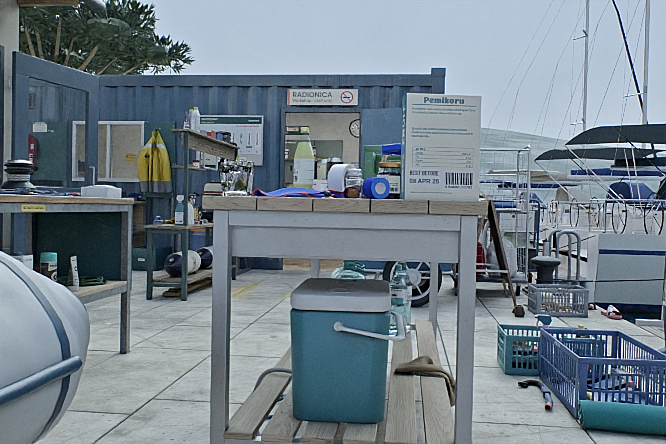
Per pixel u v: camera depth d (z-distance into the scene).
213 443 1.560
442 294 5.923
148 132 7.968
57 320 1.081
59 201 2.654
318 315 1.620
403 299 2.693
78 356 1.097
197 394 2.656
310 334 1.624
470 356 1.486
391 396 1.874
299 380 1.638
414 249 1.536
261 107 7.880
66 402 1.108
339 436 2.205
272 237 1.575
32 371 0.981
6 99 5.138
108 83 8.060
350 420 1.630
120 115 8.054
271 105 7.833
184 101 7.994
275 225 1.538
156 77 7.988
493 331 4.171
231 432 1.555
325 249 1.561
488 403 2.618
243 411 1.710
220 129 7.899
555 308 4.802
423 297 5.094
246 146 7.862
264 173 7.896
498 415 2.468
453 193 1.528
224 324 1.552
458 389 1.491
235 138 7.880
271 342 3.694
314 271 3.204
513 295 5.199
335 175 1.769
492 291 6.216
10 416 0.932
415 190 1.521
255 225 1.544
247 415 1.678
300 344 1.630
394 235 1.541
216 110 7.913
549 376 3.027
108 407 2.463
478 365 3.251
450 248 1.526
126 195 8.100
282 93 7.851
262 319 4.434
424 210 1.465
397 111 7.453
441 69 7.581
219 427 1.558
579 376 2.433
